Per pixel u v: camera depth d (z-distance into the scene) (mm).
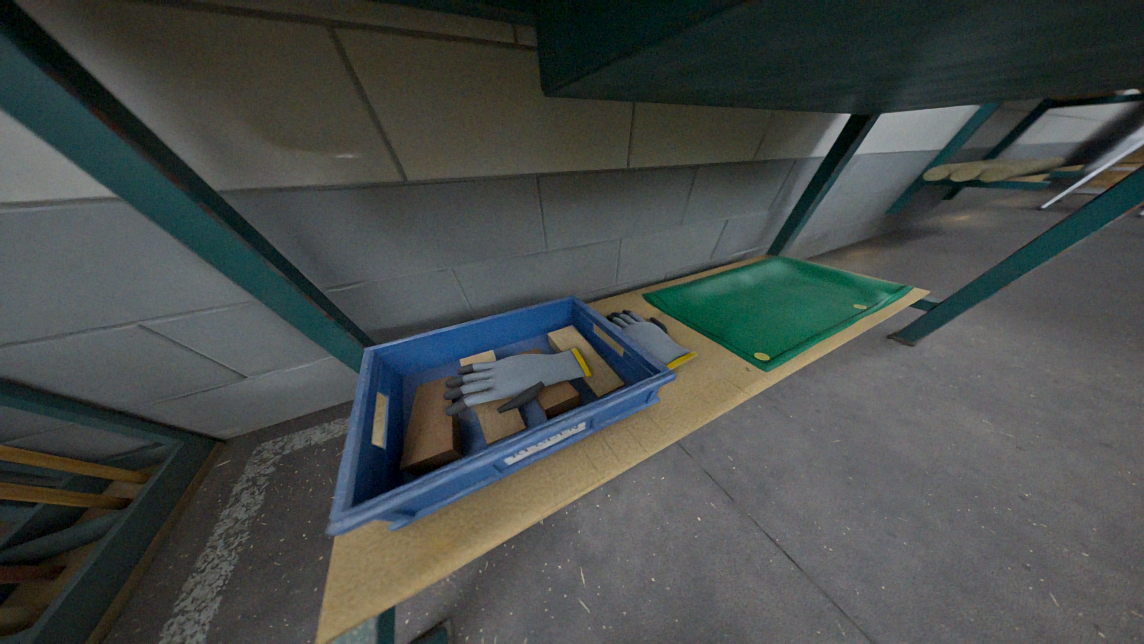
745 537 397
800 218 868
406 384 463
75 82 200
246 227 308
